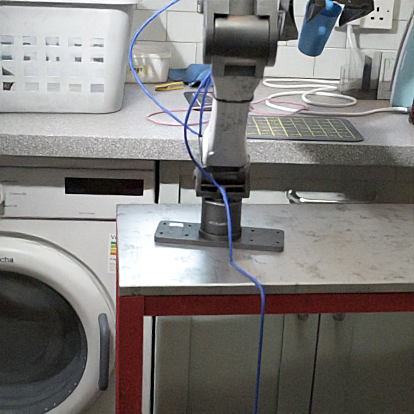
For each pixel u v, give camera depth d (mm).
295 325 1612
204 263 1140
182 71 1989
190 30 1970
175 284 1072
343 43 1999
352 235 1267
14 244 1510
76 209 1518
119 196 1513
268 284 1087
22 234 1542
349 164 1458
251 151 1441
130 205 1351
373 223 1322
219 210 1181
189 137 1441
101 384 1551
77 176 1496
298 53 2002
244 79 1010
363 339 1640
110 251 1556
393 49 2010
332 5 1510
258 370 1099
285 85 1894
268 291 1091
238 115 1069
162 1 1943
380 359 1658
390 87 1735
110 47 1517
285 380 1655
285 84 1939
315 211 1364
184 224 1253
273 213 1346
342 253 1197
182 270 1115
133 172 1500
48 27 1485
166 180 1495
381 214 1364
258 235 1223
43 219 1529
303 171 1501
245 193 1186
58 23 1484
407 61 1671
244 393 1671
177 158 1439
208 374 1651
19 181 1494
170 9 1951
